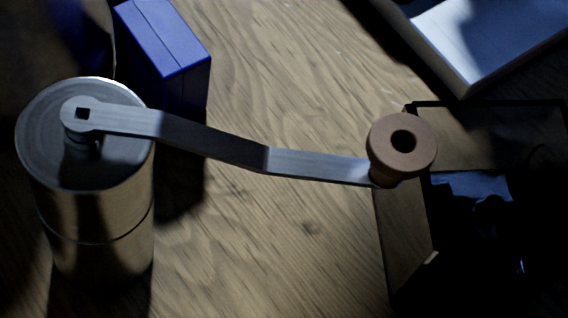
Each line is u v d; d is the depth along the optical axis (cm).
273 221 42.1
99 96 30.0
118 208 30.4
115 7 40.9
